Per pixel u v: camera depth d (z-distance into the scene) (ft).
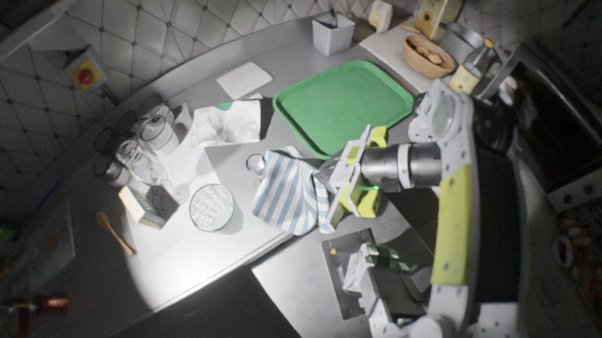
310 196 1.333
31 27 0.344
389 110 1.997
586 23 0.944
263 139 1.819
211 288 1.904
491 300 0.290
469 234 0.346
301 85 2.047
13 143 0.862
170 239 1.411
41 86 0.860
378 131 1.038
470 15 2.309
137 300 1.163
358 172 0.910
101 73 1.152
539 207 1.591
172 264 1.332
